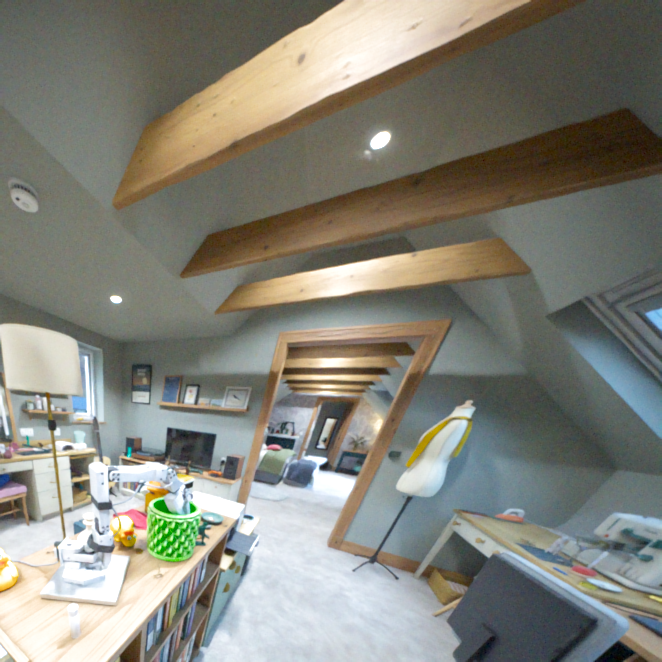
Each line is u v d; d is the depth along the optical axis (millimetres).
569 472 1679
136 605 484
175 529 586
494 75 904
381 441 2162
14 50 663
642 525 1091
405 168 1302
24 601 467
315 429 8303
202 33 786
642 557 1024
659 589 1007
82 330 2818
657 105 691
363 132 1163
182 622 882
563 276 1134
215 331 2516
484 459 1874
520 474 1800
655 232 838
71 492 2801
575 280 1107
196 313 2109
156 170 933
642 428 1287
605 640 632
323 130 1170
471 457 1908
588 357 1286
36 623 424
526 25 509
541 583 775
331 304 2075
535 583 786
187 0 721
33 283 1849
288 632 1544
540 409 1664
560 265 1116
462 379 1810
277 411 7652
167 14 725
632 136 739
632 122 733
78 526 1428
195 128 830
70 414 3022
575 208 958
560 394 1555
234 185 1248
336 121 1131
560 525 1698
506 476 1840
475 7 513
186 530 598
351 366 3498
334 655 1419
